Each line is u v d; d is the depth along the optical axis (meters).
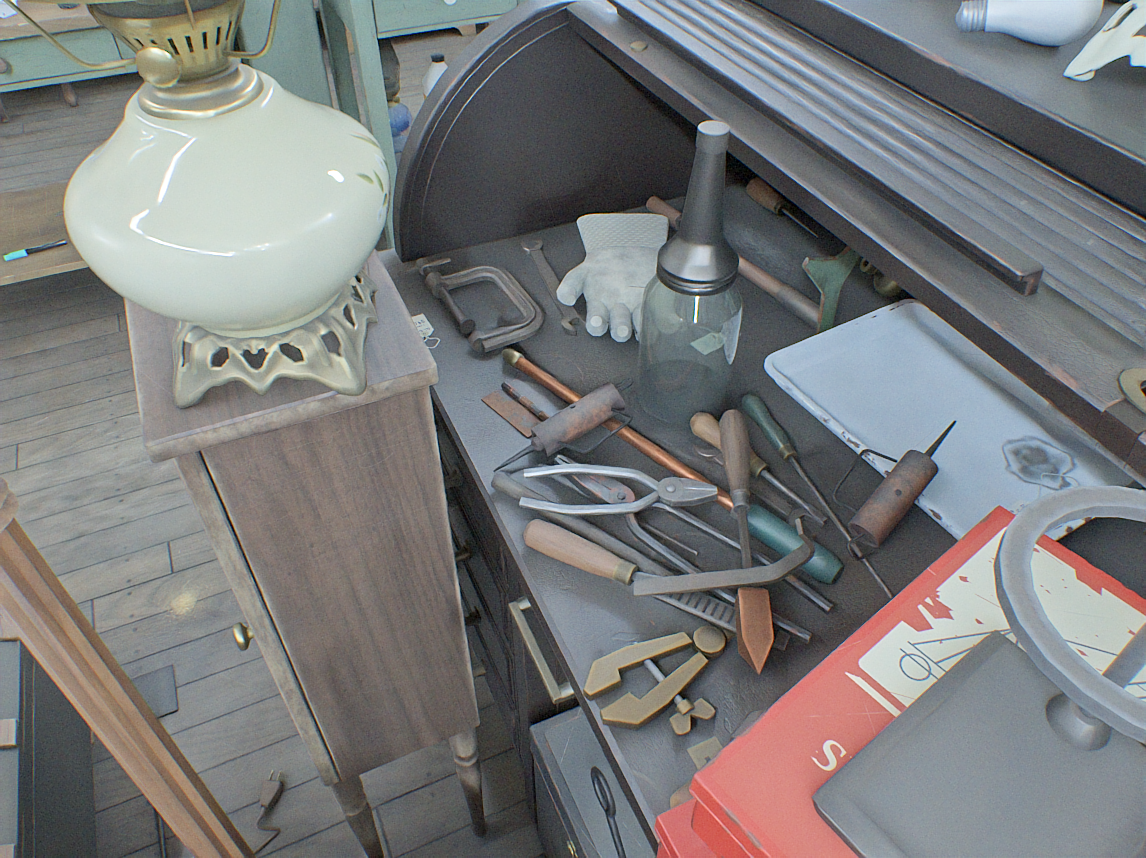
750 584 0.658
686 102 0.758
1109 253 0.570
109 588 1.613
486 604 1.110
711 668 0.648
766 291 0.991
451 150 0.978
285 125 0.505
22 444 1.890
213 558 1.664
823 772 0.392
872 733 0.406
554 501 0.769
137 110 0.490
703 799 0.394
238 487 0.641
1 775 1.067
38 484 1.804
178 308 0.501
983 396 0.867
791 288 0.969
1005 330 0.508
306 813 1.313
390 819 1.306
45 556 1.667
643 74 0.816
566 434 0.794
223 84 0.488
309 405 0.604
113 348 2.135
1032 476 0.786
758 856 0.374
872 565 0.718
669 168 1.124
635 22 0.858
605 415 0.805
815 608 0.687
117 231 0.479
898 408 0.854
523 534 0.723
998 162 0.663
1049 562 0.478
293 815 1.310
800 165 0.654
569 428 0.794
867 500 0.733
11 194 2.294
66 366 2.085
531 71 0.957
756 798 0.383
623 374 0.897
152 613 1.573
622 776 0.595
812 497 0.773
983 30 0.764
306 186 0.498
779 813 0.379
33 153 2.897
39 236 2.141
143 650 1.517
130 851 1.272
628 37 0.847
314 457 0.654
